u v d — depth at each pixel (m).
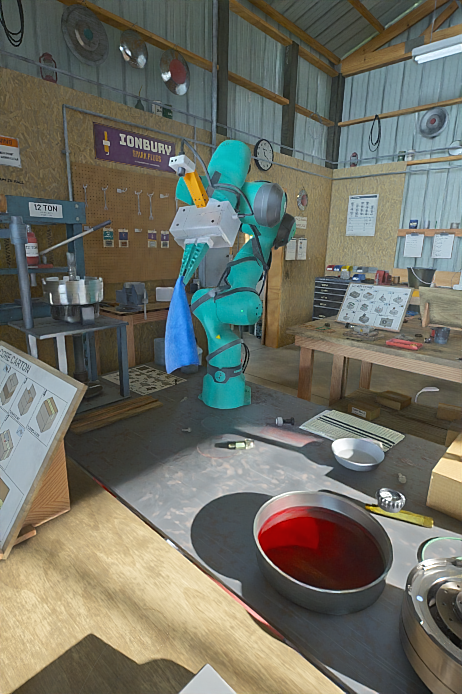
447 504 0.787
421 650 0.463
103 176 2.988
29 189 2.644
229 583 0.622
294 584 0.574
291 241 4.972
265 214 0.877
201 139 3.643
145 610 0.573
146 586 0.613
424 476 0.923
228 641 0.531
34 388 0.802
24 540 0.701
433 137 4.673
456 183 4.580
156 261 3.504
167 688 0.474
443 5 4.368
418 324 2.726
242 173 0.837
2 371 0.922
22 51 2.578
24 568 0.642
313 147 5.251
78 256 2.594
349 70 5.108
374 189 5.105
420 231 4.813
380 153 5.104
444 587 0.520
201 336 4.144
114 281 3.230
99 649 0.517
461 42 3.134
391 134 4.975
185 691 0.405
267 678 0.487
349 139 5.350
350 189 5.324
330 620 0.564
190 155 3.585
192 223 0.779
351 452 1.017
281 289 5.074
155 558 0.667
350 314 2.676
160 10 3.244
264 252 1.309
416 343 2.127
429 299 2.595
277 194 0.871
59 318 1.210
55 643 0.524
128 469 0.925
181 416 1.212
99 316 1.368
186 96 3.613
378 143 4.990
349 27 4.678
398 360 2.125
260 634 0.542
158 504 0.805
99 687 0.473
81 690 0.470
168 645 0.524
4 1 2.456
